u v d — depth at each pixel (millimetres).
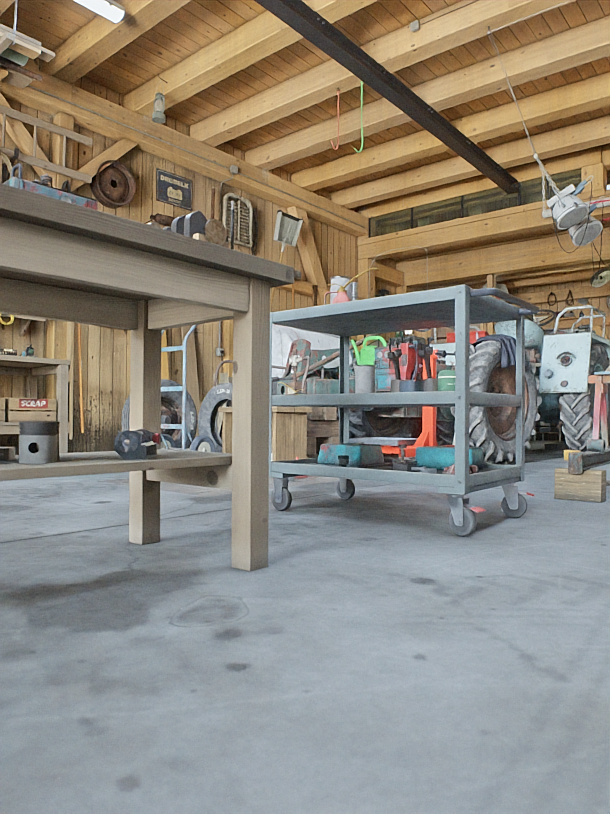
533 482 3660
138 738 714
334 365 6663
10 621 1116
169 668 922
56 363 4846
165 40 5138
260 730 739
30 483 3414
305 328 2681
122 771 644
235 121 6239
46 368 5065
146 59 5421
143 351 1822
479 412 4740
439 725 752
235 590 1352
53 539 1877
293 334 6193
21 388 5270
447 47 4841
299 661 956
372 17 4826
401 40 4942
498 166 7175
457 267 9456
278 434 3959
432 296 2034
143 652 984
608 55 4867
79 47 4935
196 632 1082
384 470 2152
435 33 4736
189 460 1465
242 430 1538
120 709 786
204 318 1662
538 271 9350
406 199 8737
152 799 596
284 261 7989
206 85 5457
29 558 1620
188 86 5471
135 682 870
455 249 9444
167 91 5567
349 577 1470
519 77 5256
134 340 1851
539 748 693
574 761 664
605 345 6330
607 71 5501
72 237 1154
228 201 7142
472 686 864
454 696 833
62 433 4889
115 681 871
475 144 7139
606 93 5517
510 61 5229
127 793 604
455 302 1976
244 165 7134
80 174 5501
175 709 790
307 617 1172
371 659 966
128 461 1346
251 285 1524
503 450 4957
